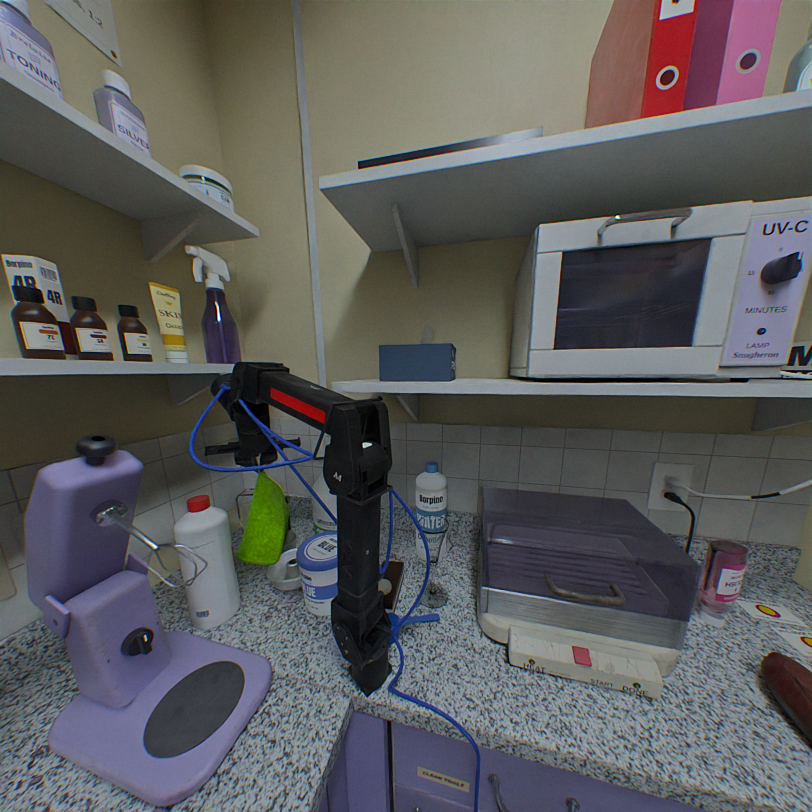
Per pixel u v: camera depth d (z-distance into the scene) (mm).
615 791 379
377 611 446
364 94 675
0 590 430
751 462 638
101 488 346
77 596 387
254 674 435
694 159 419
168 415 671
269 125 738
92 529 364
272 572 660
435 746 437
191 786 321
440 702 418
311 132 719
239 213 804
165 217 581
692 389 418
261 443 534
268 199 777
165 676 433
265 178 768
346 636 407
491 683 443
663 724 390
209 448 527
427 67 637
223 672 436
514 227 616
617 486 712
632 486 704
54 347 387
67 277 498
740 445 637
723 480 657
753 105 347
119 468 361
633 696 424
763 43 340
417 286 721
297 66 685
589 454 712
